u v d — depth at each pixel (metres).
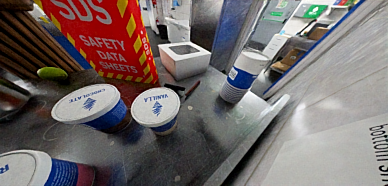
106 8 0.203
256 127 0.198
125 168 0.182
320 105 0.143
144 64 0.305
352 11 0.821
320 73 0.330
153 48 2.988
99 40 0.263
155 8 3.444
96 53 0.298
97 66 0.342
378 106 0.075
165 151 0.208
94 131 0.226
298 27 2.642
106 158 0.190
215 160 0.204
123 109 0.215
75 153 0.192
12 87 0.241
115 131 0.220
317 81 0.271
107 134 0.224
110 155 0.194
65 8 0.214
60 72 0.323
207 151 0.215
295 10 2.575
